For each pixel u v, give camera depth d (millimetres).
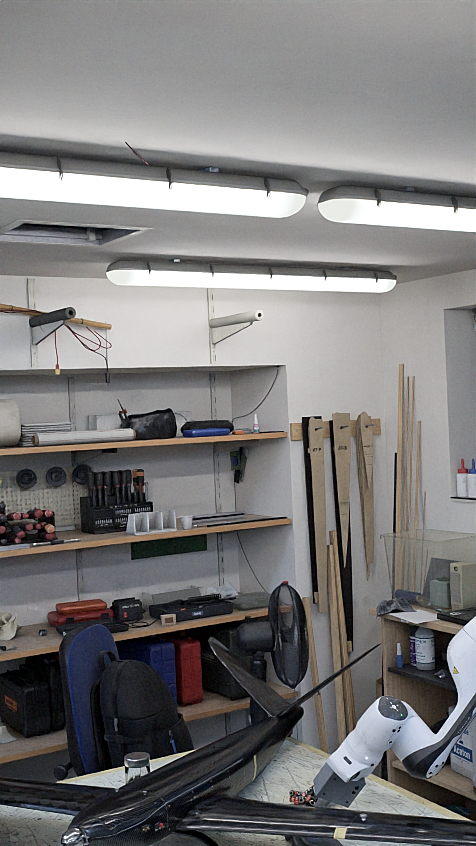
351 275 3995
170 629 4171
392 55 1592
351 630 4615
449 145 2171
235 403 4859
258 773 2689
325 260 3808
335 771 2241
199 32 1459
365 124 1978
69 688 3539
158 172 2182
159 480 4682
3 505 3903
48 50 1504
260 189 2306
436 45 1556
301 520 4522
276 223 2998
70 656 3570
